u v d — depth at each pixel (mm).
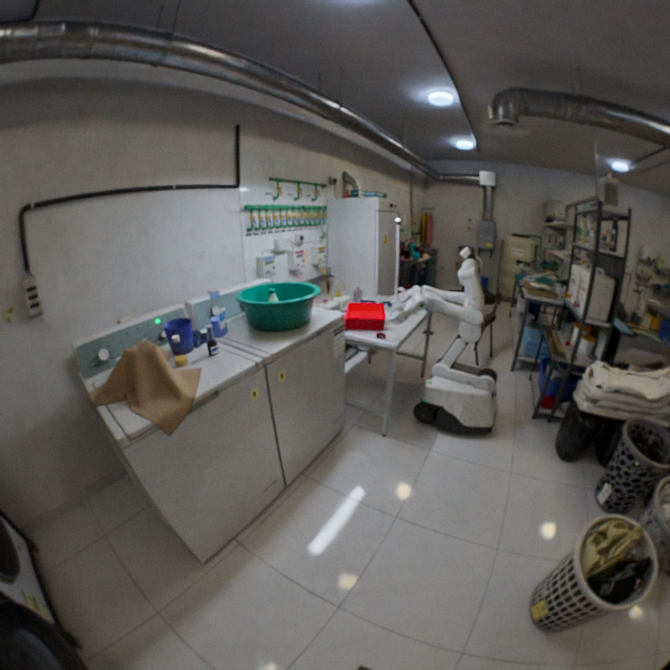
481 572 921
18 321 844
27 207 754
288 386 1387
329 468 1714
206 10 876
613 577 369
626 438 936
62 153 836
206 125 1541
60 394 1090
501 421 2006
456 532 1183
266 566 1053
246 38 1301
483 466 1604
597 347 1649
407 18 1085
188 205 1635
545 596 620
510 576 849
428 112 2867
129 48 644
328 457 1808
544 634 477
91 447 1263
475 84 1883
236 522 1186
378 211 2651
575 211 1798
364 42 1452
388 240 2983
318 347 1558
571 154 3021
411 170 4963
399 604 846
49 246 938
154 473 785
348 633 725
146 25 821
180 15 848
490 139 3498
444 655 555
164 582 854
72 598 538
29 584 367
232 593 884
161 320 1314
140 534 1084
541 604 574
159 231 1508
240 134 1803
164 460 822
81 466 1188
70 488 1096
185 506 908
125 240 1328
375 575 1009
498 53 1254
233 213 1970
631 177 2759
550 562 835
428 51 1478
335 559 1107
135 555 949
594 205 1442
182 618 696
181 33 1043
